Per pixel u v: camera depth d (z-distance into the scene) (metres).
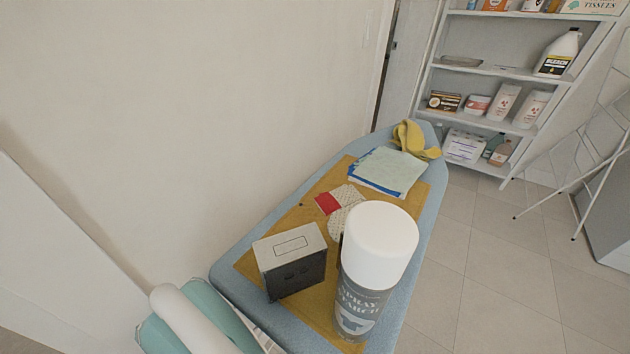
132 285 0.387
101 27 0.258
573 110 1.695
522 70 1.645
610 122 1.623
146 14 0.287
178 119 0.367
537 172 2.004
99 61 0.267
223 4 0.361
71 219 0.286
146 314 0.433
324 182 0.627
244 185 0.558
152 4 0.288
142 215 0.374
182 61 0.341
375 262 0.195
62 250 0.289
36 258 0.271
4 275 0.254
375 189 0.606
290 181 0.737
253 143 0.531
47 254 0.278
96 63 0.265
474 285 1.299
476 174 2.138
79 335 0.360
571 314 1.188
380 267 0.198
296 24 0.509
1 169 0.225
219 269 0.422
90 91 0.270
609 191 1.546
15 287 0.265
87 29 0.250
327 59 0.662
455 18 1.798
